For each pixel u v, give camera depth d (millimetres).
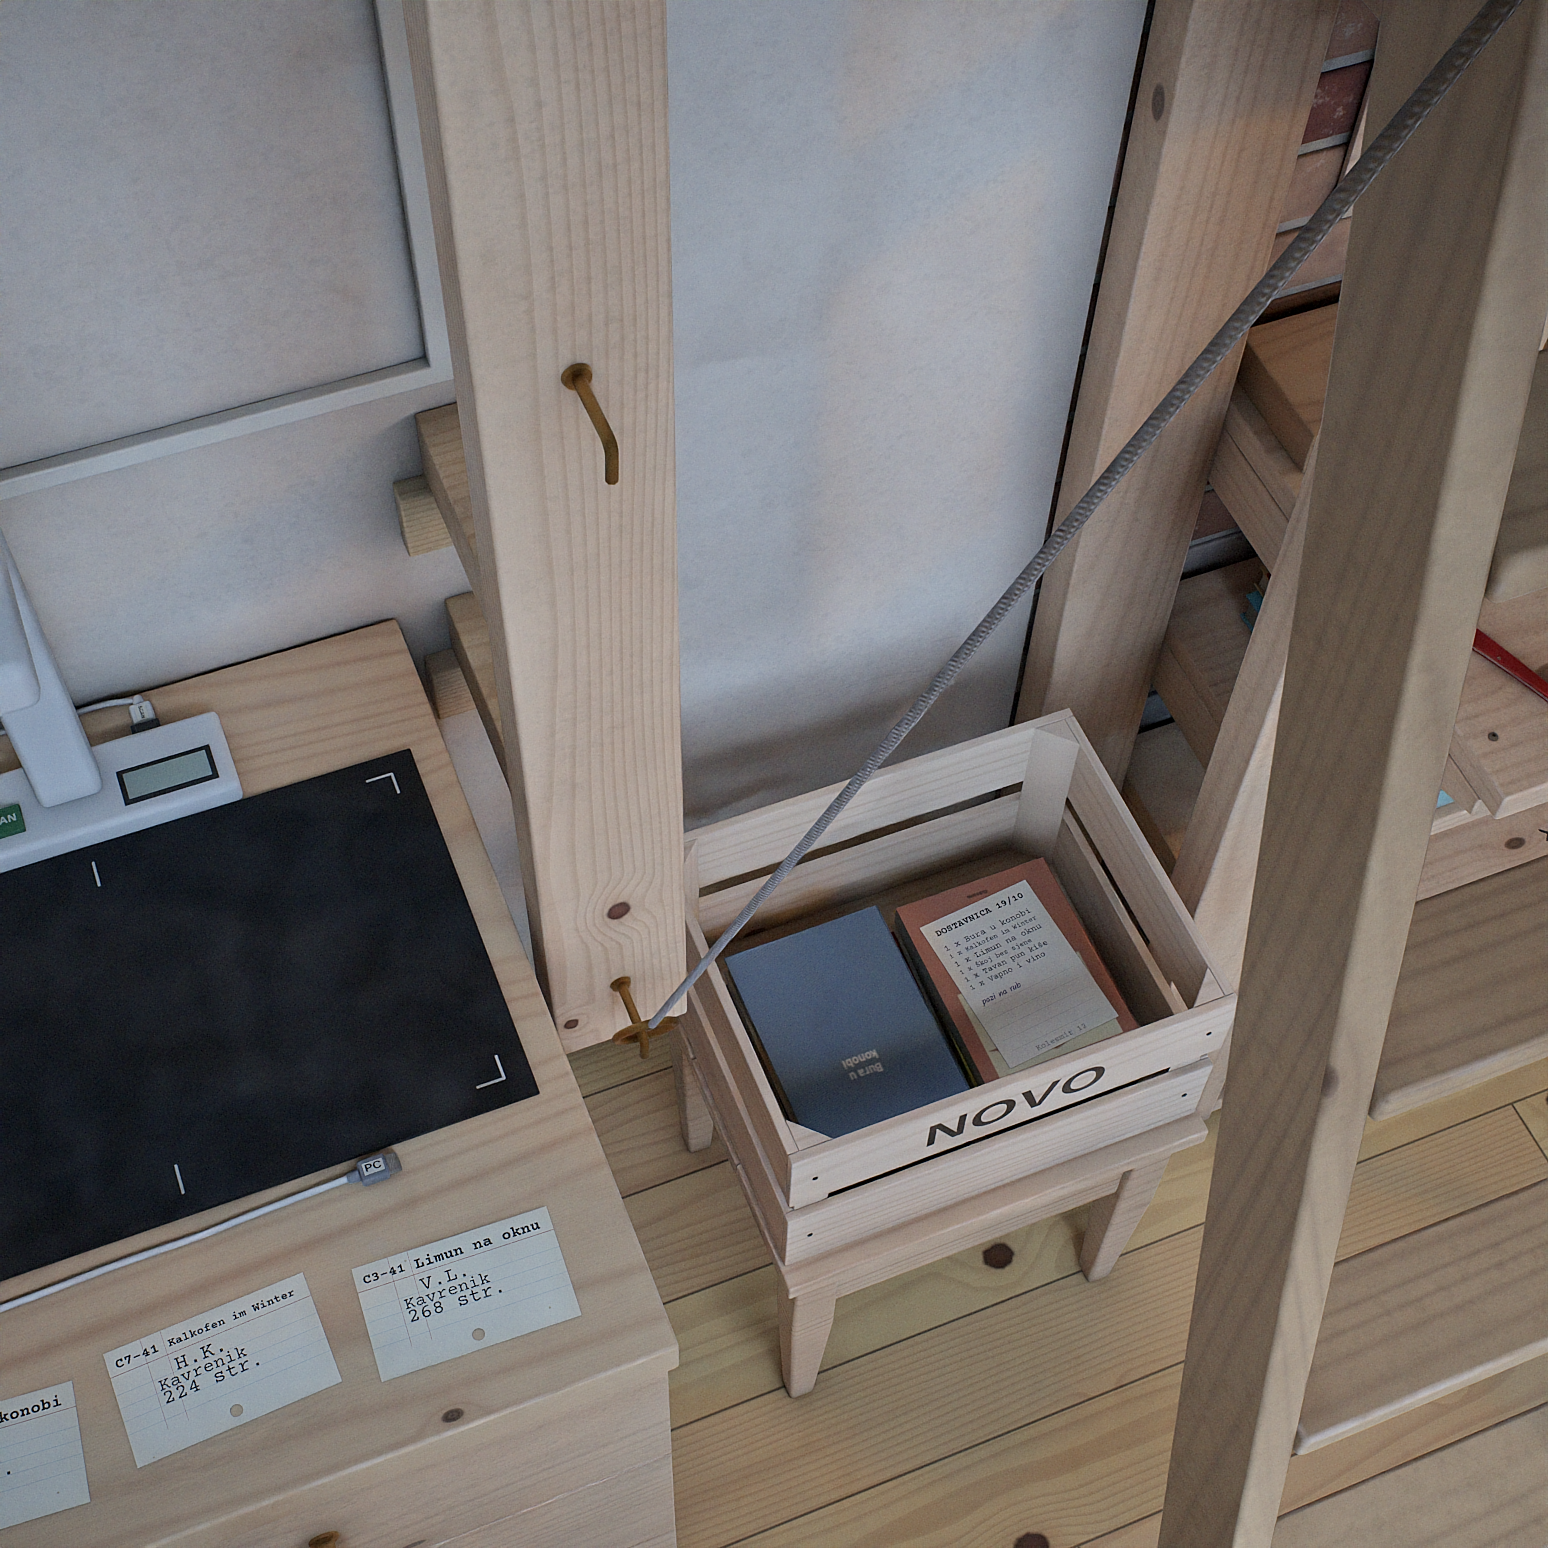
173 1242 1367
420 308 1411
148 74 1210
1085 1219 2203
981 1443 2076
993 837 1978
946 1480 2056
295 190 1309
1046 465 1819
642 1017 1602
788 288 1536
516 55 890
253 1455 1299
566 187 955
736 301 1526
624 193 970
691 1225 2190
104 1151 1399
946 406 1707
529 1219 1384
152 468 1442
